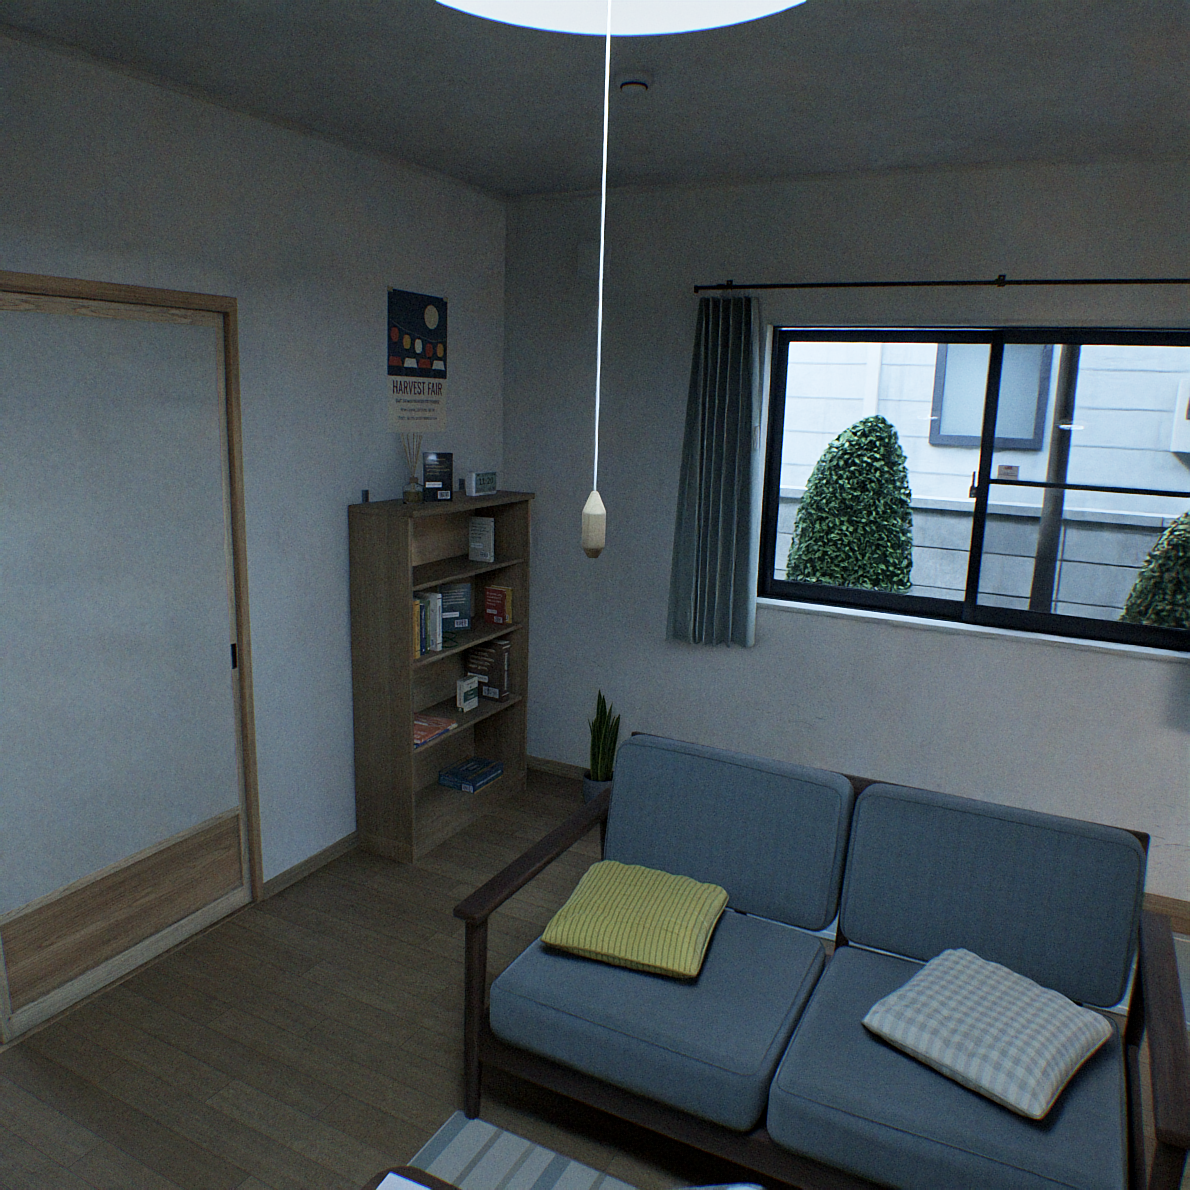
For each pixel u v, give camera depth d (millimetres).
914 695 3501
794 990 2108
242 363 2820
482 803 3849
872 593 3622
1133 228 2926
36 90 2161
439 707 3860
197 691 2843
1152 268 2921
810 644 3655
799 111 2626
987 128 2704
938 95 2433
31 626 2346
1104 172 2936
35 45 2141
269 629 3051
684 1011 2012
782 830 2355
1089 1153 1629
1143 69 2158
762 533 3752
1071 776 3289
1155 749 3148
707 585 3658
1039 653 3272
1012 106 2491
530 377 4030
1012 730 3357
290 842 3252
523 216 3917
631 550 3946
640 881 2311
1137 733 3166
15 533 2280
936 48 2105
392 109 2718
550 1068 2086
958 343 3334
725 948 2243
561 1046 2023
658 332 3729
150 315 2541
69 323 2337
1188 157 2819
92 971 2614
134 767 2671
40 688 2387
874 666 3553
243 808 3063
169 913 2851
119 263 2417
